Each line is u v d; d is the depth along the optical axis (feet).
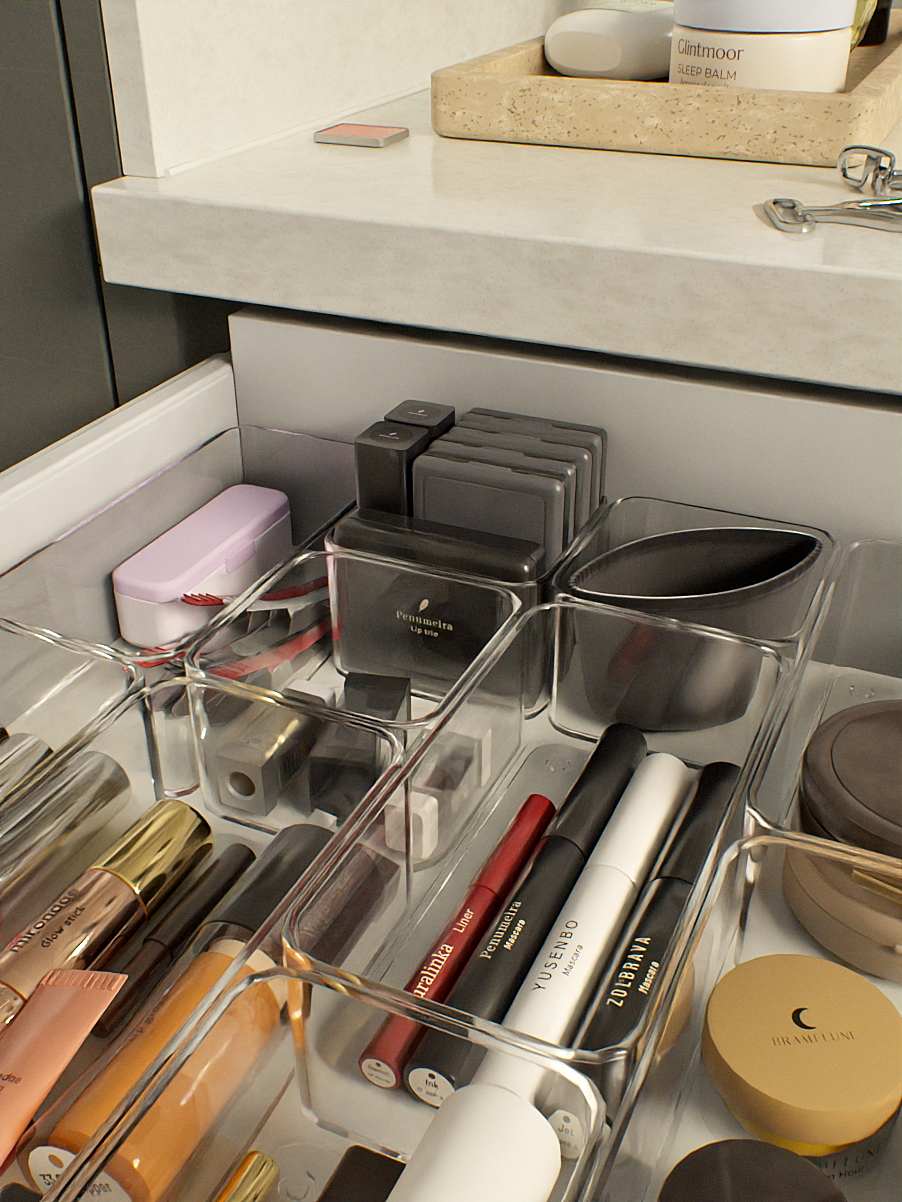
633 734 1.185
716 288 1.233
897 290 1.164
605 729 1.203
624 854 1.032
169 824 1.043
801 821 1.023
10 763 1.123
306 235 1.396
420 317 1.384
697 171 1.538
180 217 1.454
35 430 1.802
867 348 1.199
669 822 1.091
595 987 0.938
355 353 1.452
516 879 1.029
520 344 1.407
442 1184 0.692
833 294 1.189
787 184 1.474
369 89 1.935
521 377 1.378
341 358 1.463
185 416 1.468
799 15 1.601
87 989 0.880
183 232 1.462
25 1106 0.799
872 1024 0.845
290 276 1.429
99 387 1.714
